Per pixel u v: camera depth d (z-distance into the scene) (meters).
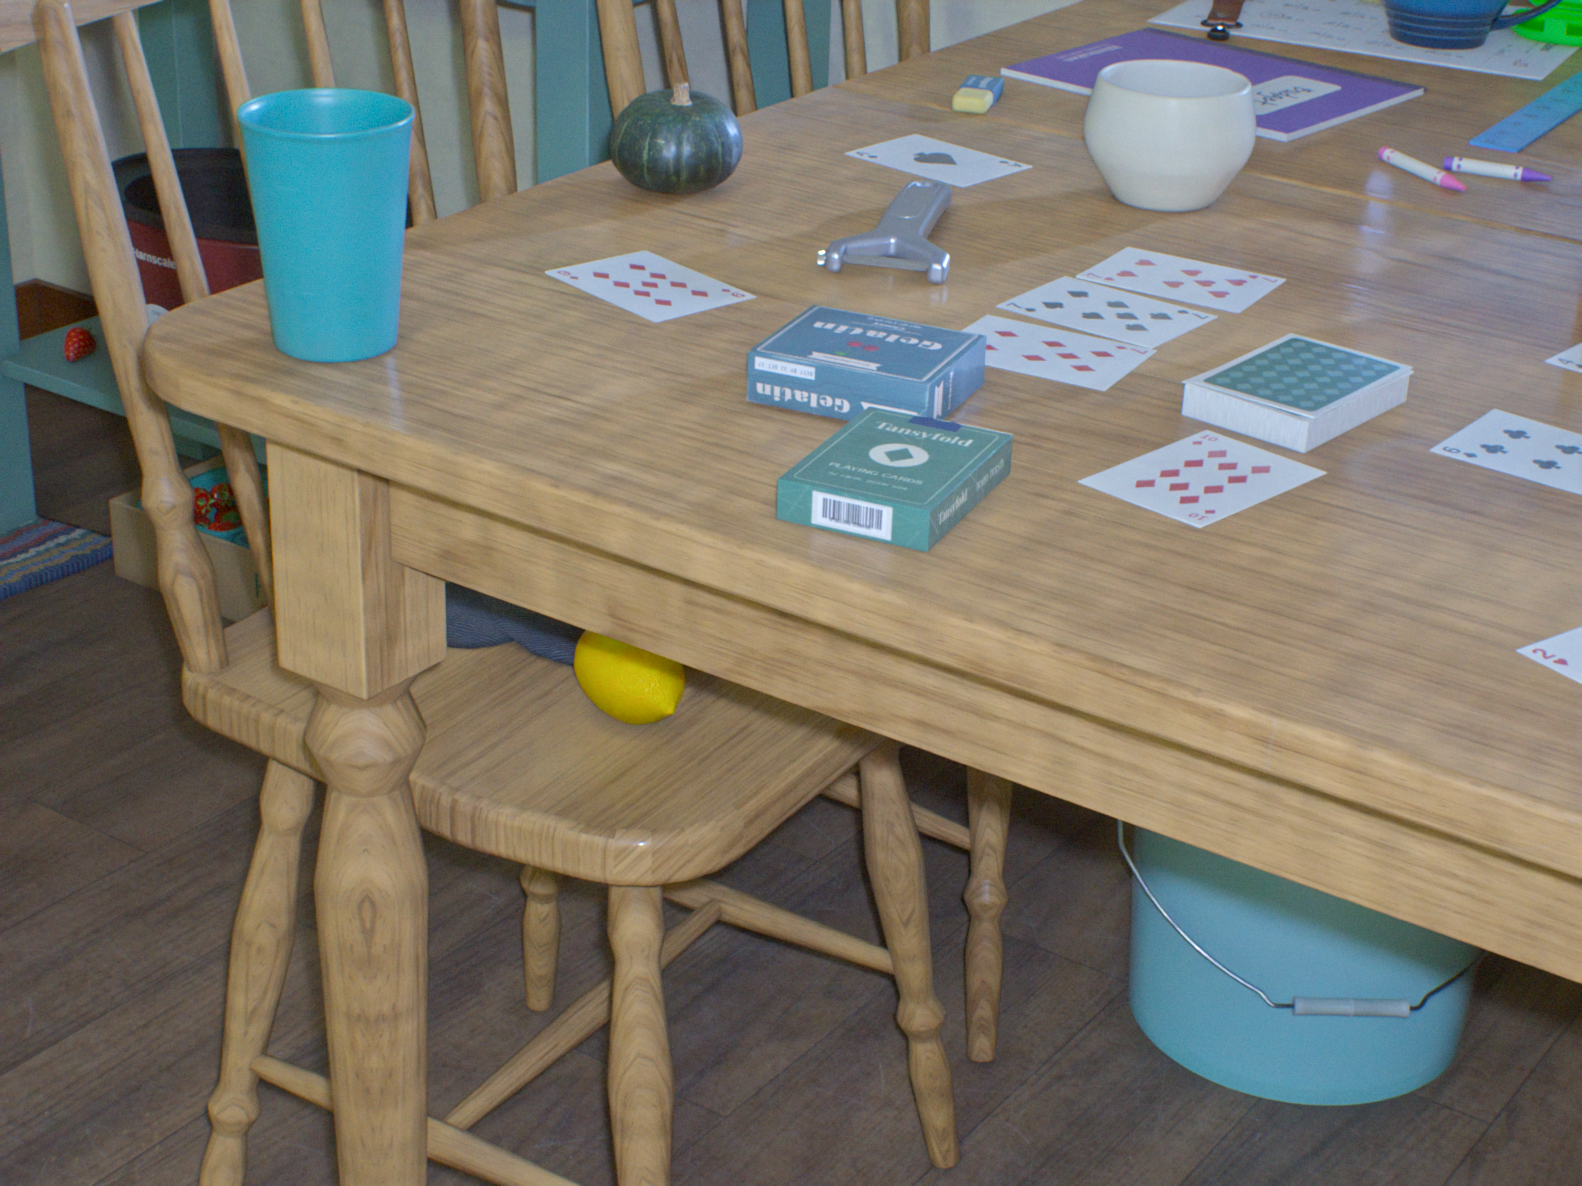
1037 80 1.712
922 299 1.321
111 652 2.597
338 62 2.839
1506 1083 2.030
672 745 1.531
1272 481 1.123
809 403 1.171
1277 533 1.075
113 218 1.485
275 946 1.668
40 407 3.165
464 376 1.203
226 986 2.087
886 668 1.124
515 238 1.386
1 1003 2.056
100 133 1.472
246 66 2.921
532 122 2.710
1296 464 1.142
